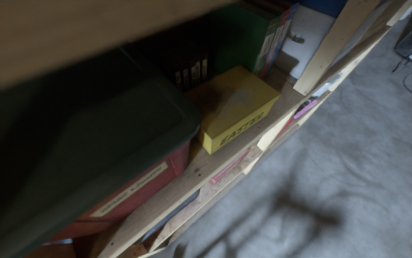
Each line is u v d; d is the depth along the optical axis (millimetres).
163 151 271
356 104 2272
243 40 567
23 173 256
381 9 649
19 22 70
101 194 235
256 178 1720
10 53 74
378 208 1559
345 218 1515
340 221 1502
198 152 561
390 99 2320
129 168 254
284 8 516
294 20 639
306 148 1907
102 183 242
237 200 1604
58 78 378
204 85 570
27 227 211
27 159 269
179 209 726
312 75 632
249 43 554
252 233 1455
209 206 1485
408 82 2509
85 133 296
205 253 1379
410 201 1592
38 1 69
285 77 769
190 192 522
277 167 1784
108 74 385
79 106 331
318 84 742
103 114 320
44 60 83
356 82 2514
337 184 1683
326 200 1600
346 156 1850
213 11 606
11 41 72
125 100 340
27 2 68
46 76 382
